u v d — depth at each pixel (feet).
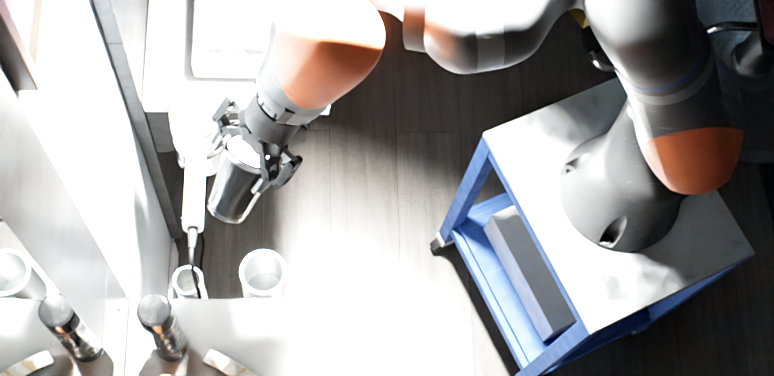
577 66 9.461
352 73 3.990
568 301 6.308
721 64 5.249
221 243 8.516
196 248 8.479
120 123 5.661
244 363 5.374
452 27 3.959
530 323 7.793
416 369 8.307
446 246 8.602
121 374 5.193
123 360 5.254
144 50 5.938
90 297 4.346
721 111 4.894
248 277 5.951
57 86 4.094
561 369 8.429
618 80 6.760
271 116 4.298
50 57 3.968
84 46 4.635
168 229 7.934
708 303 8.764
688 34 3.980
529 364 7.519
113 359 4.945
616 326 7.854
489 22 3.950
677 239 6.398
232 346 5.399
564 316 7.494
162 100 5.858
